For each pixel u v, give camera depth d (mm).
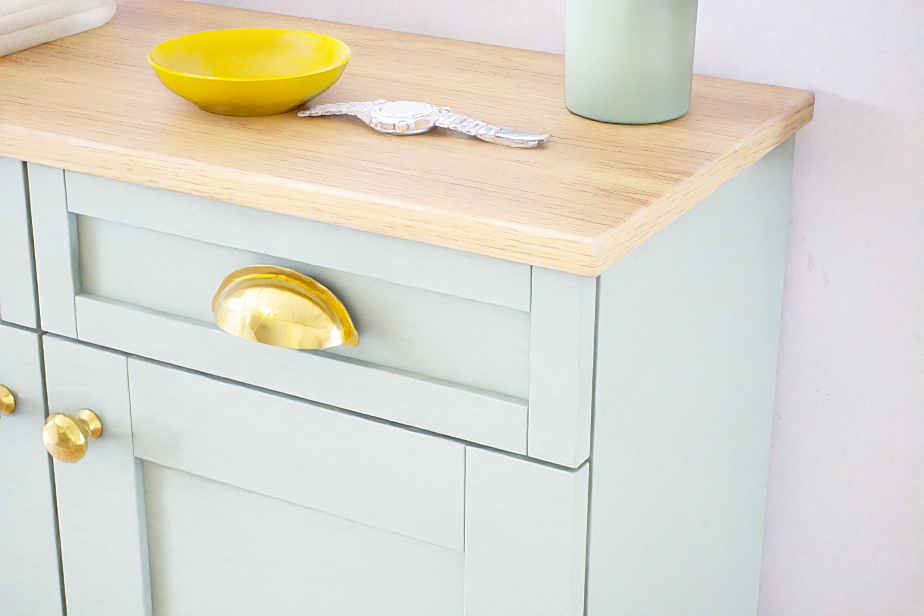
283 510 1125
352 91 1182
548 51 1304
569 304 959
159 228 1087
